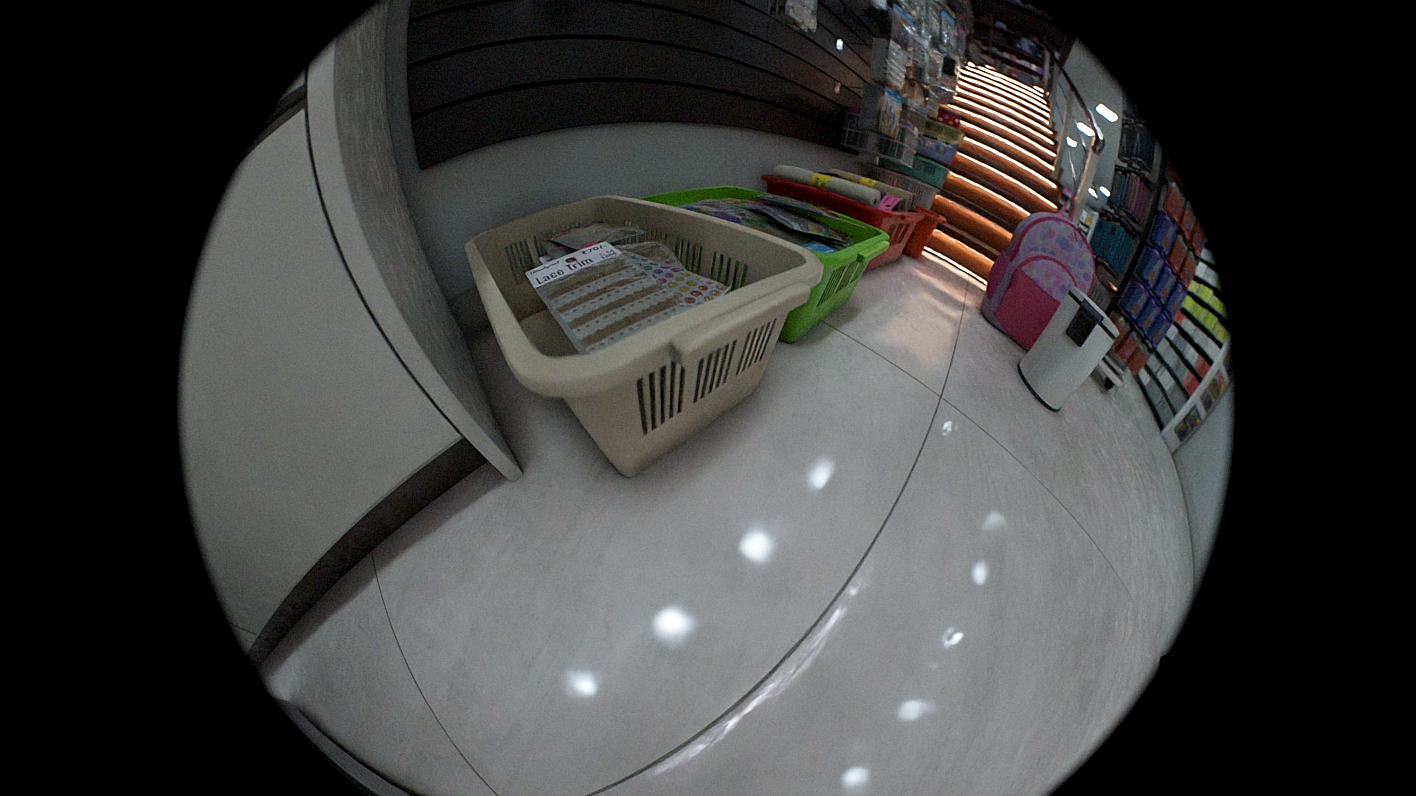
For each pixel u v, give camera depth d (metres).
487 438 0.232
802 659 0.187
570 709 0.144
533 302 0.476
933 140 0.827
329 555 0.128
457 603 0.187
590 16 0.158
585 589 0.224
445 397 0.179
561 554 0.243
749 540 0.264
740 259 0.311
